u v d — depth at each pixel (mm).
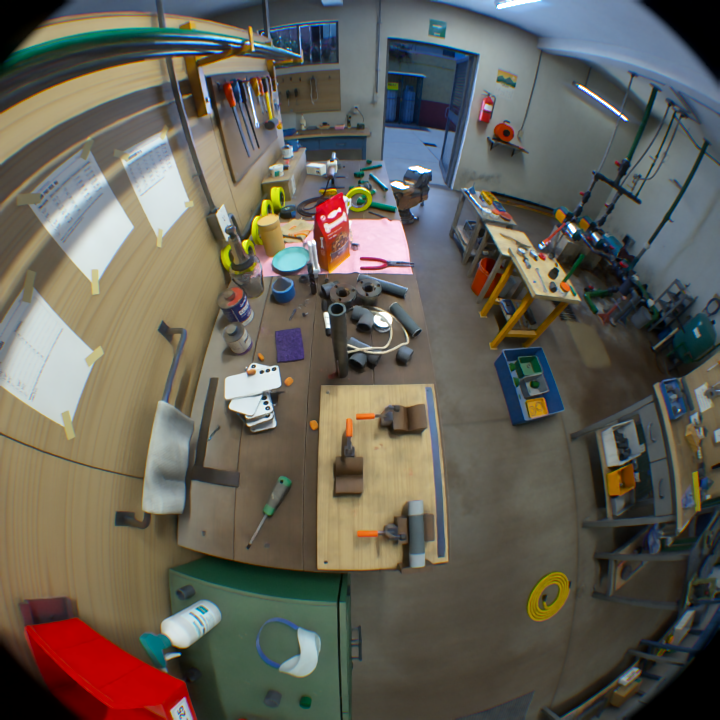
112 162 256
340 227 781
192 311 665
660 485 554
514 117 1939
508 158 2505
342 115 2233
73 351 262
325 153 2702
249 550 466
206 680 204
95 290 305
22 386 152
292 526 504
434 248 2338
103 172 245
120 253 357
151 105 278
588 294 2053
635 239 2166
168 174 442
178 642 187
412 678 653
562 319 1942
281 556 465
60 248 205
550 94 1451
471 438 1449
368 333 766
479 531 1160
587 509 1116
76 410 261
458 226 2343
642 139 1185
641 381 1590
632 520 664
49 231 172
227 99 523
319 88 1885
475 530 1165
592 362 1709
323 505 517
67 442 229
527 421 1425
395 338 758
